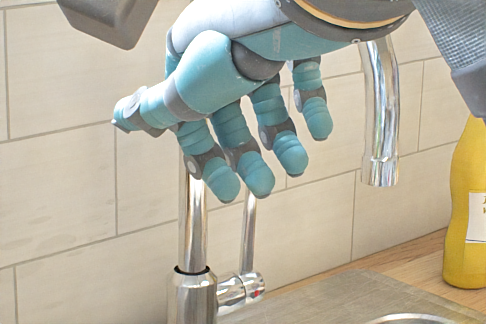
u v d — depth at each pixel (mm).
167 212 970
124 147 920
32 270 884
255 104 528
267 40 408
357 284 1103
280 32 401
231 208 1023
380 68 717
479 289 1102
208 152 516
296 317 1026
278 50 409
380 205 1176
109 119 903
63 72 861
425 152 1210
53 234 890
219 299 923
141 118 486
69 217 897
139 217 949
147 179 945
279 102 527
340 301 1062
